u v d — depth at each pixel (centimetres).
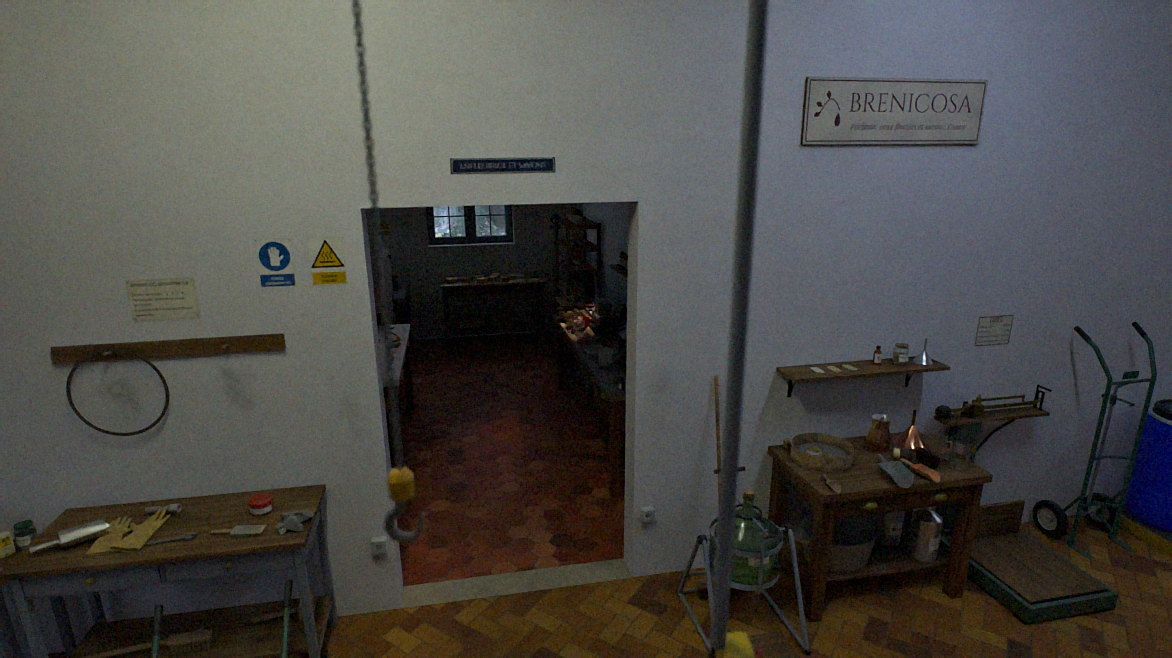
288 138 292.3
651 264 342.1
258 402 322.0
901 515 383.3
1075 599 351.7
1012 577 369.5
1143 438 424.1
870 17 328.6
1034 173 372.1
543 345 876.8
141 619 330.0
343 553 353.2
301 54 284.1
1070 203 382.4
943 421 392.6
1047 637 340.0
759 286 357.7
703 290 351.9
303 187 299.1
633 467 375.3
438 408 662.1
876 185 354.8
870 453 373.8
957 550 363.6
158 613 278.8
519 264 914.1
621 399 463.2
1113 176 383.2
